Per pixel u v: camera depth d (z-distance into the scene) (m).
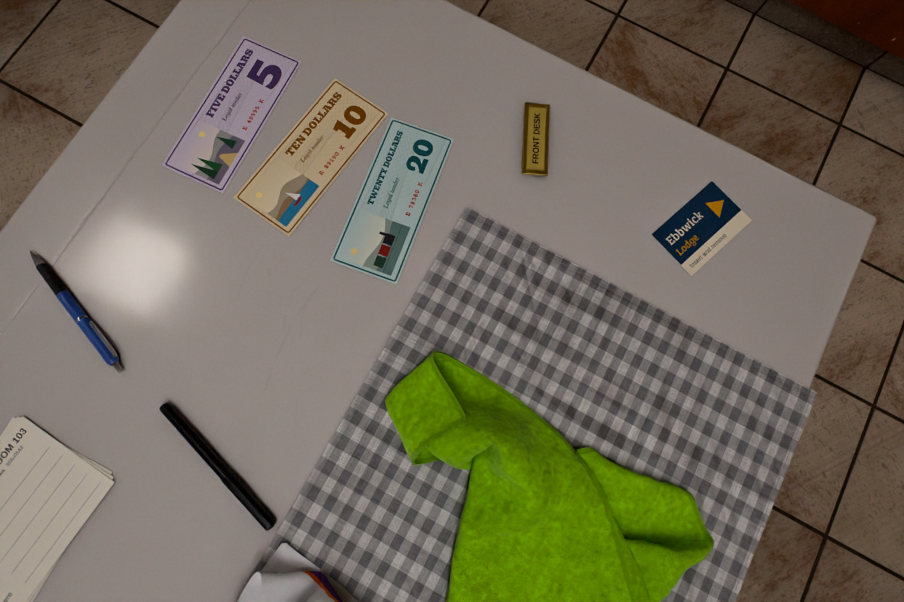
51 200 0.467
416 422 0.416
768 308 0.473
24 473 0.419
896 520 1.175
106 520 0.417
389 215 0.476
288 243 0.468
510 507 0.398
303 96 0.497
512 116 0.501
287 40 0.508
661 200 0.489
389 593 0.413
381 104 0.498
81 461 0.423
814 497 1.178
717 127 1.353
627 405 0.449
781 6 1.366
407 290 0.463
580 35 1.392
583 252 0.476
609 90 0.510
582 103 0.506
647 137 0.502
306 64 0.504
